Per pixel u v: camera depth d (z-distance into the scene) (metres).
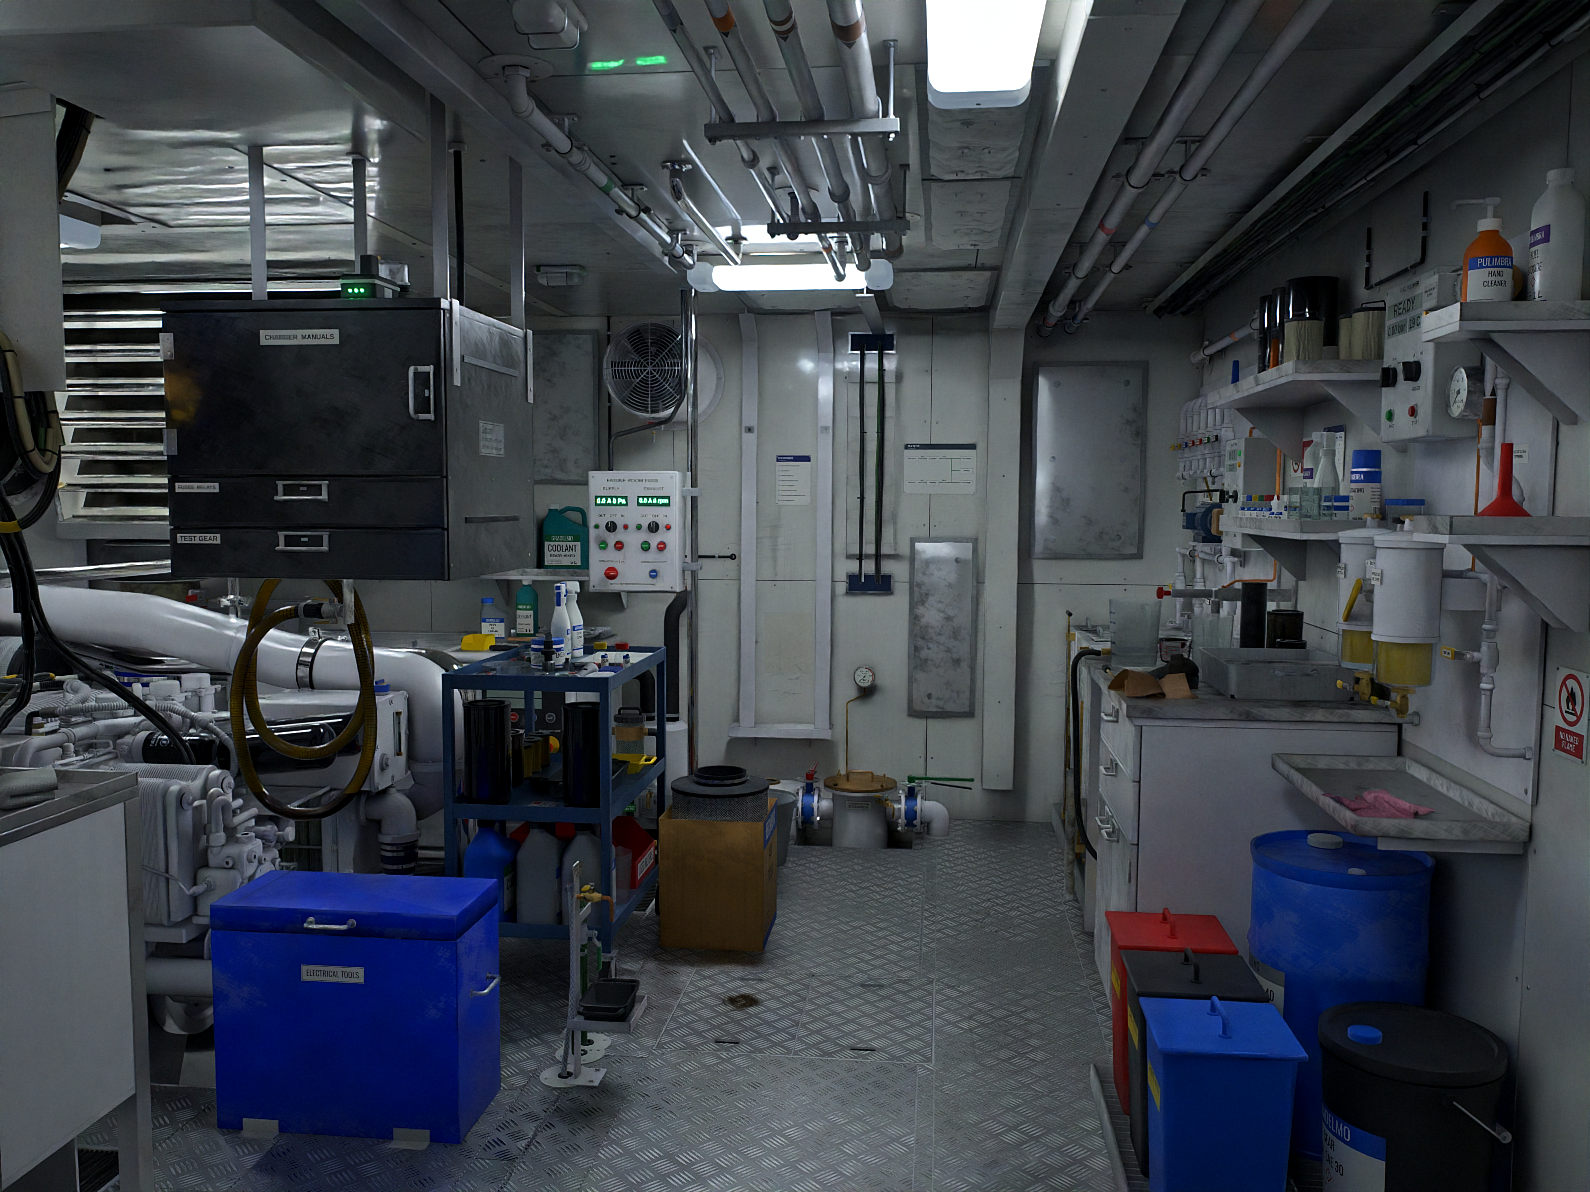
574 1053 3.109
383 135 2.374
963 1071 3.181
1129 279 4.673
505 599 5.797
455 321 2.566
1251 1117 2.291
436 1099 2.806
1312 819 3.050
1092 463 5.449
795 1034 3.395
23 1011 1.502
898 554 5.608
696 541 4.955
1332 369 2.970
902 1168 2.719
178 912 3.159
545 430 5.711
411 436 2.532
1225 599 3.977
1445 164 2.807
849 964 3.906
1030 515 5.517
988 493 5.430
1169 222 3.712
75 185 3.332
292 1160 2.739
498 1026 3.047
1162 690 3.184
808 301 5.032
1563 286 2.113
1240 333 4.383
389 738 4.079
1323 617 3.650
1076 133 2.411
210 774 3.325
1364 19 2.137
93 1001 1.627
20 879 1.494
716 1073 3.163
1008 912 4.405
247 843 3.239
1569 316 2.079
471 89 2.397
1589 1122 2.118
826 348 5.496
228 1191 2.616
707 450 5.668
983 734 5.519
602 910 3.614
